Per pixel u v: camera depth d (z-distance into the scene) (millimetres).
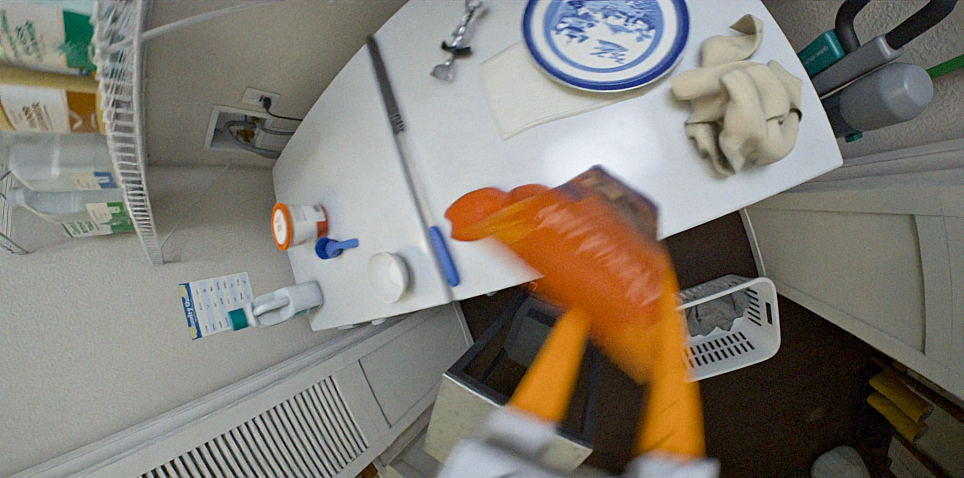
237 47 400
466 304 1629
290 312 608
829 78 180
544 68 312
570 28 297
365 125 524
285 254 930
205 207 674
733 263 897
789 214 524
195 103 455
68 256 249
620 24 264
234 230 761
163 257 510
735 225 878
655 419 65
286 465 516
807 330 692
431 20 413
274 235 566
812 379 658
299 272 767
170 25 136
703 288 977
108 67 112
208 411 451
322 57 579
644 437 67
